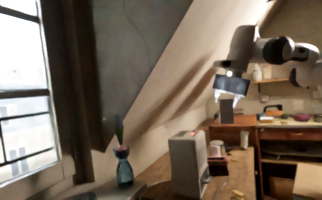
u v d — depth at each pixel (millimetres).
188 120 1903
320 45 1959
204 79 1464
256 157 2363
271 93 2213
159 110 1060
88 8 785
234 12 958
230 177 898
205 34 841
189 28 676
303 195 905
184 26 636
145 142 1144
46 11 690
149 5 646
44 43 678
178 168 774
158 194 820
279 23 2106
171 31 617
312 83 863
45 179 644
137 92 708
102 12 750
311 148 1842
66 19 756
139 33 677
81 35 763
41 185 631
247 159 1085
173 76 875
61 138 707
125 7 694
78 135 788
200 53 963
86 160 787
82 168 794
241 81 690
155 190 856
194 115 2102
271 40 641
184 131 877
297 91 2091
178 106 1371
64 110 727
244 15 1148
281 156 1924
